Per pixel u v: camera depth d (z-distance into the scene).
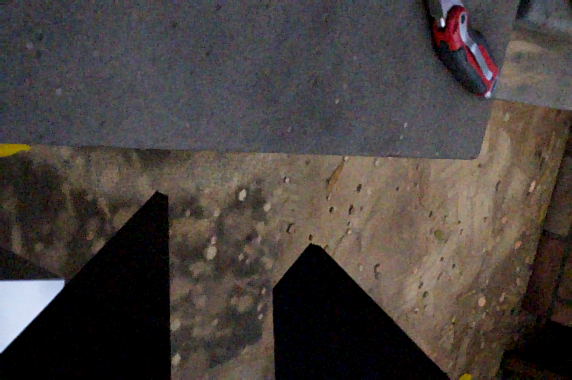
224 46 0.551
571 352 3.366
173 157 1.693
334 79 0.642
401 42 0.693
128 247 0.099
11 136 0.456
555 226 3.093
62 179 1.512
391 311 2.483
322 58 0.626
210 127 0.561
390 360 0.103
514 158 2.802
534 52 1.244
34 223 1.495
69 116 0.479
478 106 0.812
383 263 2.381
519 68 1.223
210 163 1.773
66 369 0.076
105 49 0.484
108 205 1.605
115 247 0.097
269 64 0.586
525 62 1.232
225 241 1.871
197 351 1.901
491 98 0.827
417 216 2.448
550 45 1.276
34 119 0.463
